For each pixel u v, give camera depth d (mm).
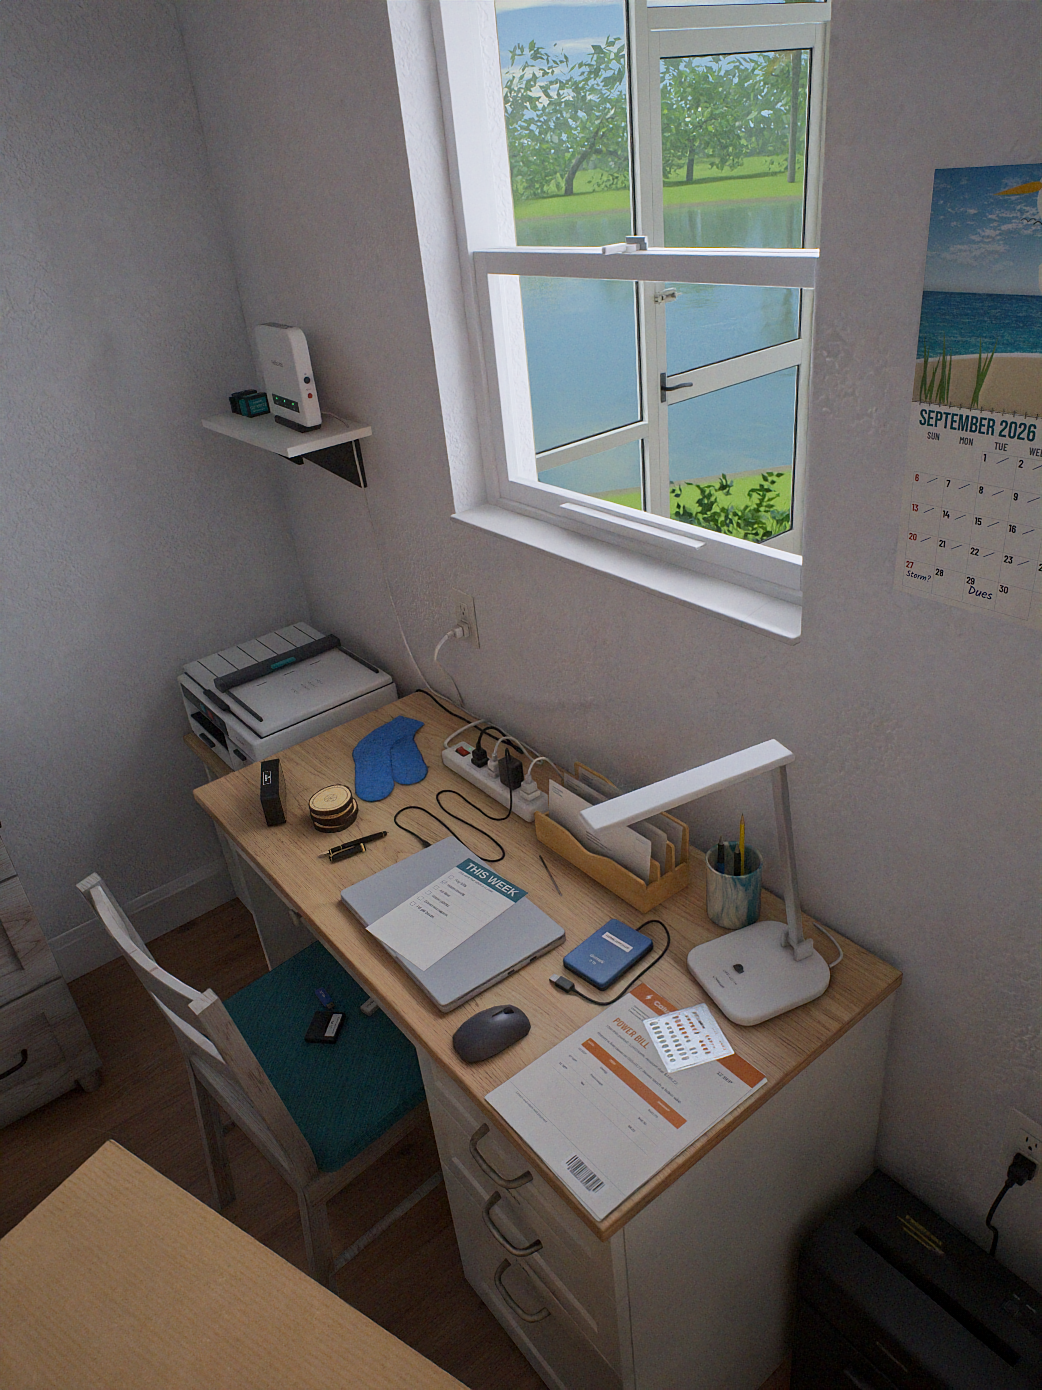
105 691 2386
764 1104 1242
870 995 1320
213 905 2771
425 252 1647
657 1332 1277
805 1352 1479
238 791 1911
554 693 1826
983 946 1243
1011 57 851
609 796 1620
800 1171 1391
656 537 1530
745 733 1448
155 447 2263
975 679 1108
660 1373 1328
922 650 1150
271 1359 831
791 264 1191
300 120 1782
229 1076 1452
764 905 1490
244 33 1823
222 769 2313
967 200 919
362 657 2484
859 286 1042
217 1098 1749
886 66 936
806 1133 1357
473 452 1842
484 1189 1461
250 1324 858
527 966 1429
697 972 1363
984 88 876
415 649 2224
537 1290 1415
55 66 1906
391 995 1406
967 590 1069
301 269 1985
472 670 2046
